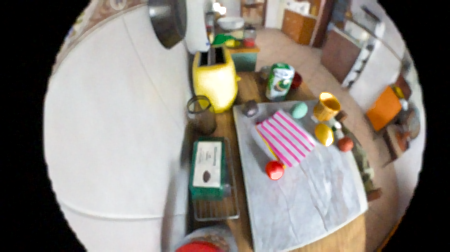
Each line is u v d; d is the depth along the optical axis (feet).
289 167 1.193
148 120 0.695
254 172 1.211
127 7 0.342
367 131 4.405
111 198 0.316
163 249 0.506
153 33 0.699
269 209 1.013
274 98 1.825
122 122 0.466
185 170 1.236
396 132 2.587
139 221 0.429
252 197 1.081
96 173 0.277
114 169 0.377
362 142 4.109
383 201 2.449
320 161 1.235
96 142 0.304
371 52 3.624
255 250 0.818
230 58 1.446
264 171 1.213
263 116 1.588
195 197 0.937
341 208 0.921
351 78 5.377
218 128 1.629
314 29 8.097
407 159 2.109
